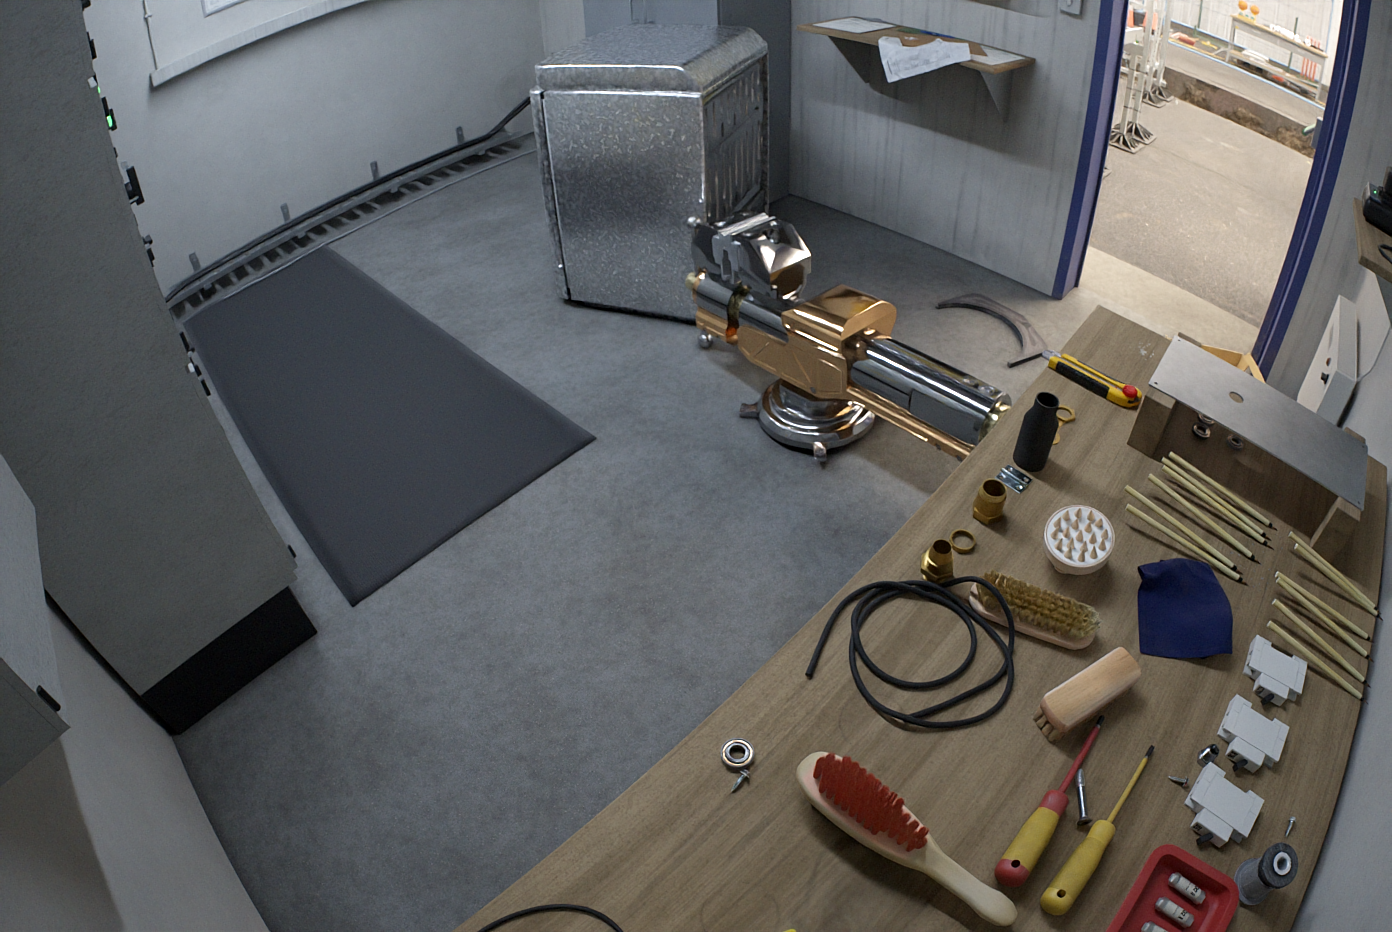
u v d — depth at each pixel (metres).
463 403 2.470
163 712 1.447
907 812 0.579
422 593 1.895
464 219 3.586
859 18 2.738
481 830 1.419
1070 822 0.588
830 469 2.204
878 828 0.552
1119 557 0.818
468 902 1.291
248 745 1.518
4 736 0.476
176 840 1.063
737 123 2.545
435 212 3.689
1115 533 0.846
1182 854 0.520
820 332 1.992
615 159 2.390
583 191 2.515
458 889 1.311
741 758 0.660
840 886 0.568
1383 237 0.913
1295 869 0.449
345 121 3.562
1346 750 0.575
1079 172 2.521
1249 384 0.915
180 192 2.985
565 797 1.487
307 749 1.531
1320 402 1.483
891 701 0.705
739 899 0.563
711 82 2.201
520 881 0.573
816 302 2.040
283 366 2.703
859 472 2.191
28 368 0.925
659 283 2.676
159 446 1.240
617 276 2.716
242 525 1.485
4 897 0.385
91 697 1.096
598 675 1.720
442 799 1.468
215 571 1.464
